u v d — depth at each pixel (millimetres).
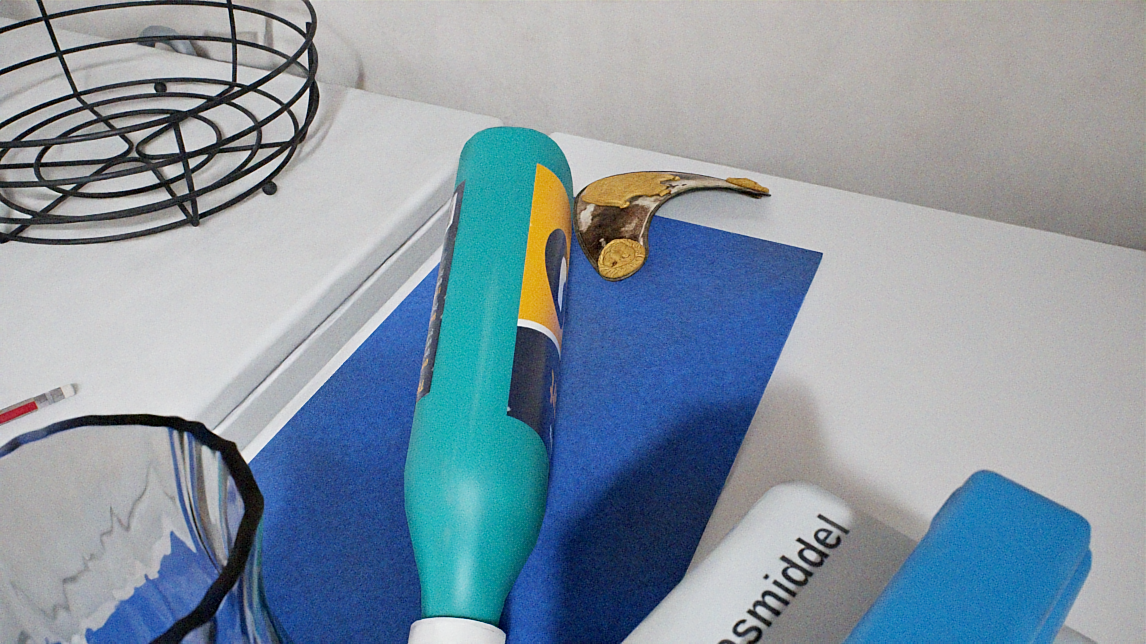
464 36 826
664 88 779
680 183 636
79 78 812
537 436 386
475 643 354
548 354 408
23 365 532
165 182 656
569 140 725
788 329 547
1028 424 494
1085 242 619
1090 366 527
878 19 682
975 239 622
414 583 416
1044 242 619
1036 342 543
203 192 597
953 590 170
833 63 713
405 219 654
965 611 167
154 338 549
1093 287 582
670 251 607
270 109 766
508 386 381
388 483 460
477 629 357
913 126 716
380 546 432
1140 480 464
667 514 445
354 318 626
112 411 504
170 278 594
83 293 582
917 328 553
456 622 356
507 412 375
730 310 560
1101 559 429
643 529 438
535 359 396
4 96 786
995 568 174
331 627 400
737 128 774
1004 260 604
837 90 723
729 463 469
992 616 166
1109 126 662
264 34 913
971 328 553
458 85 858
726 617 201
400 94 890
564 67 805
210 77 812
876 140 733
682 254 604
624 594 412
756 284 580
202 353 539
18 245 622
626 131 816
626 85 791
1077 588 181
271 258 609
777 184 675
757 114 760
